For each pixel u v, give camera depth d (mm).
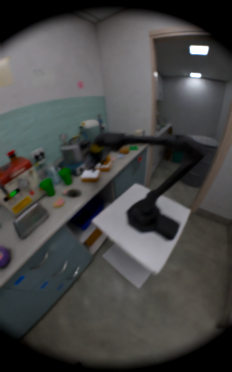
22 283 363
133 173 1106
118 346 408
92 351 370
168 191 1802
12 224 495
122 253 1118
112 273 966
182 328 439
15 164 495
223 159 793
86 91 922
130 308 681
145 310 648
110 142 339
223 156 779
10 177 443
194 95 1687
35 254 420
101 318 622
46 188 592
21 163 484
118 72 856
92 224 911
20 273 353
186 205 1520
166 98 2111
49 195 643
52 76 592
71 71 686
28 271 393
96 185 698
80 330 524
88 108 1038
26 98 537
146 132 1173
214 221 1210
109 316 636
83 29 470
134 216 555
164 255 409
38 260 441
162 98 2166
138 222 541
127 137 328
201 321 430
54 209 570
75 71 714
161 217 505
